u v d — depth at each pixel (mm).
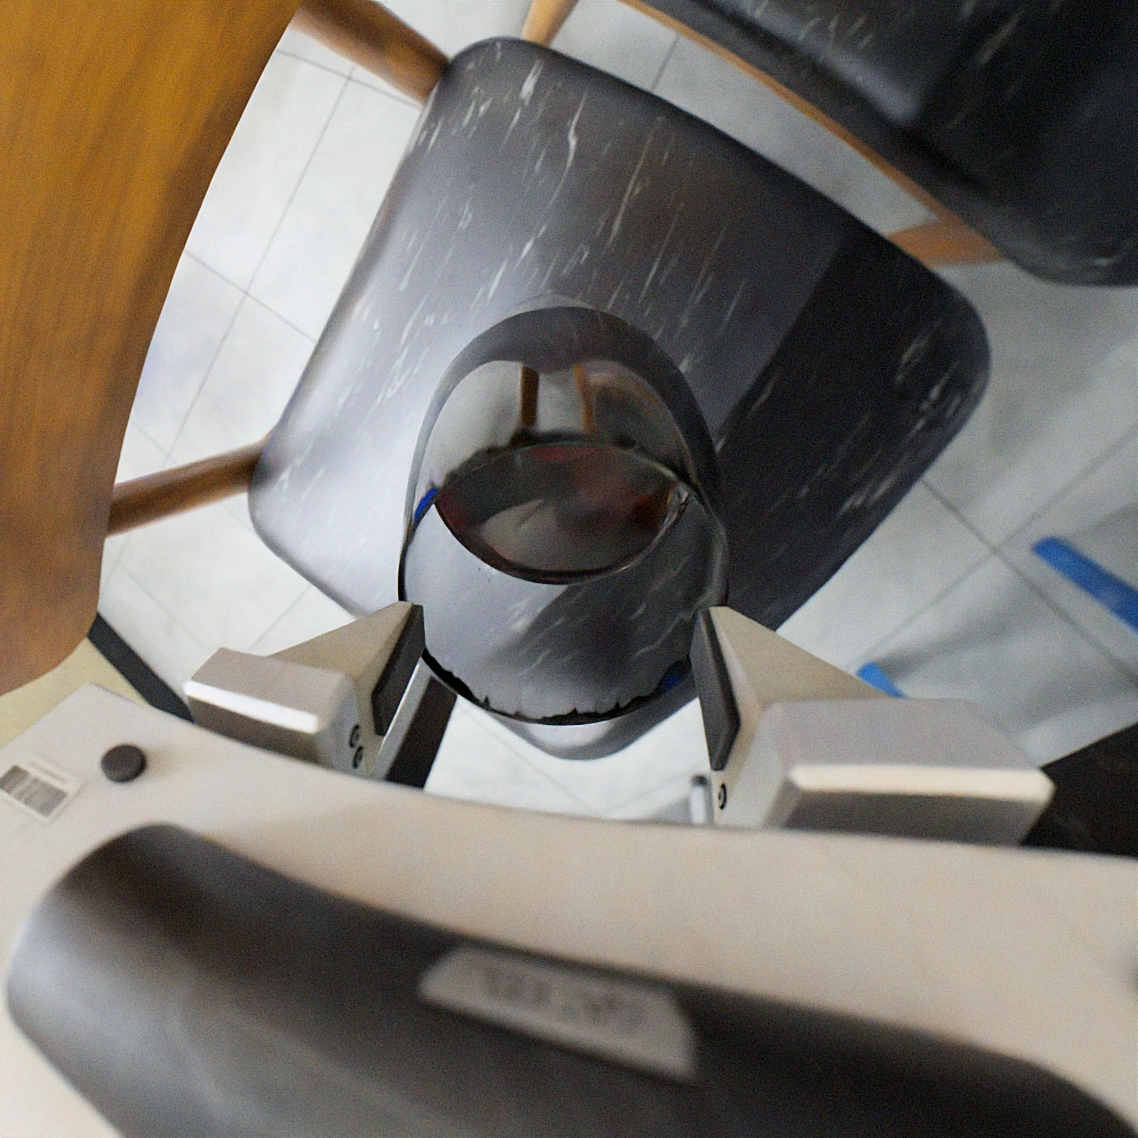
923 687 283
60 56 119
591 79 210
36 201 145
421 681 429
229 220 883
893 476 134
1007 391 220
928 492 292
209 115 165
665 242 202
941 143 100
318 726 57
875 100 118
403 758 339
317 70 724
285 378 884
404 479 322
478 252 267
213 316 947
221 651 77
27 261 157
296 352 861
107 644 1328
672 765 539
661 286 208
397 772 327
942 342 112
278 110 780
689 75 419
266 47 157
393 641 81
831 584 384
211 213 902
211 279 933
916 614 298
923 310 117
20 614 248
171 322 1010
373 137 701
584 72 212
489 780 764
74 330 189
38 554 239
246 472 413
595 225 223
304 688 64
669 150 191
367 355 324
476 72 246
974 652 240
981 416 243
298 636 982
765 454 182
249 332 908
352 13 193
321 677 65
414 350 303
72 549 257
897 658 312
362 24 202
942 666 268
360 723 68
